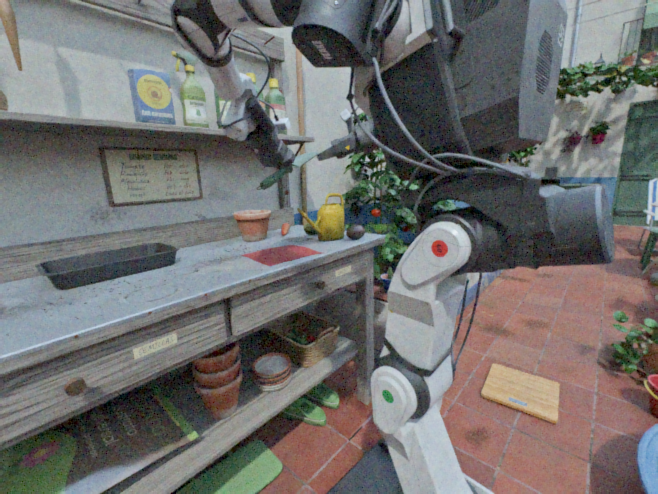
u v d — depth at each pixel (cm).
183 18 50.7
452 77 45.1
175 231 120.6
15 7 86.1
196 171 128.3
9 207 90.1
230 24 50.7
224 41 57.0
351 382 164.6
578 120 557.8
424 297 57.4
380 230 179.4
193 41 54.1
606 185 549.4
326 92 179.4
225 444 95.9
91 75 100.1
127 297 73.0
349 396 154.3
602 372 165.0
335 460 120.2
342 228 128.2
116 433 88.5
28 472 75.6
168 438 91.2
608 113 530.3
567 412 139.3
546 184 48.7
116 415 95.4
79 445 82.9
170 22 109.9
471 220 51.4
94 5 98.5
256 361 124.6
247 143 85.6
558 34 47.5
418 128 49.5
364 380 145.6
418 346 64.0
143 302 69.6
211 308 78.5
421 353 63.7
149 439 89.3
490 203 47.7
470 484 74.4
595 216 39.9
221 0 47.0
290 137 138.0
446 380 68.8
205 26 50.6
